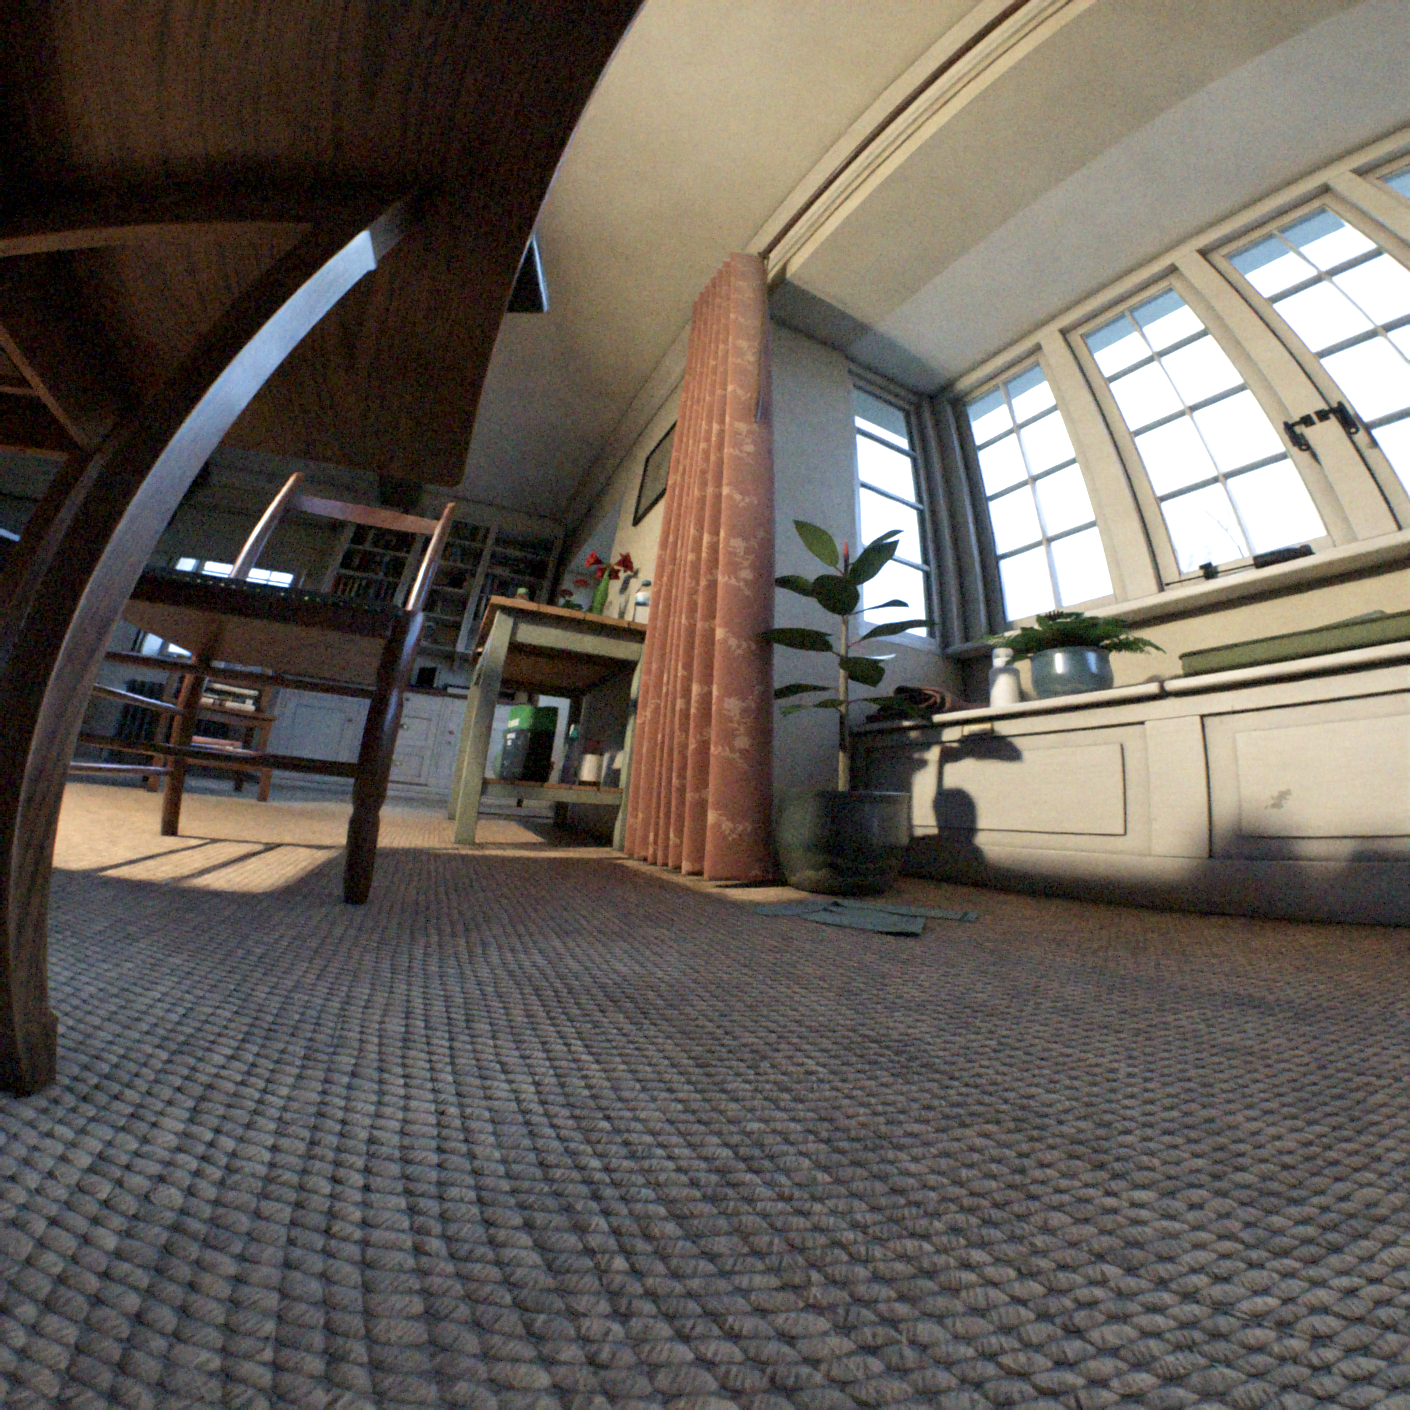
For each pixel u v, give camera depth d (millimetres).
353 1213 105
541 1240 111
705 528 1157
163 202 186
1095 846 810
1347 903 460
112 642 2629
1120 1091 205
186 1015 210
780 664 1348
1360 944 370
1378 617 484
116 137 127
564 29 137
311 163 210
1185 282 1100
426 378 481
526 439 2987
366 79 151
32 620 143
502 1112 192
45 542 400
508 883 789
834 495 1589
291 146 190
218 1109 141
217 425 201
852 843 850
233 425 523
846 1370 59
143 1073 145
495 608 1378
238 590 535
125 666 2657
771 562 1112
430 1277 84
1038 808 916
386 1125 164
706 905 746
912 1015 343
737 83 907
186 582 504
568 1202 134
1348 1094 145
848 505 1608
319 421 538
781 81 892
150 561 2813
